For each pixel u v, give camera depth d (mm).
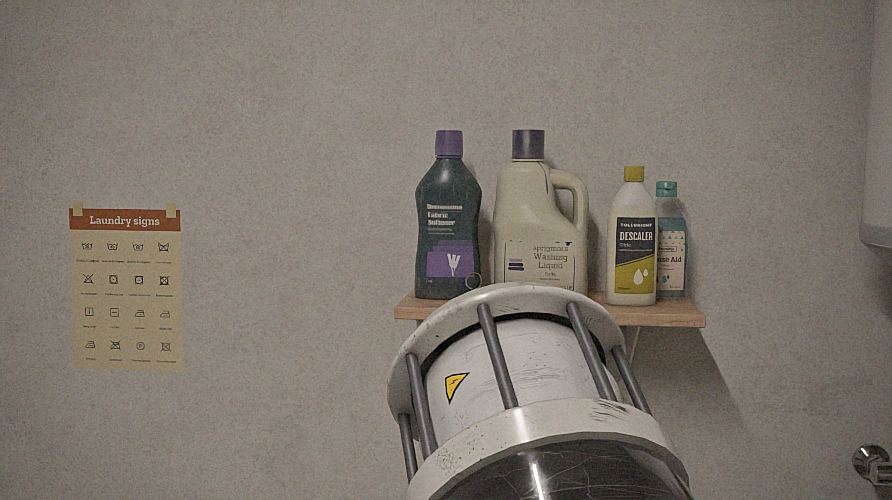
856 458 1457
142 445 1598
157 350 1575
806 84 1415
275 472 1576
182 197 1543
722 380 1477
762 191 1439
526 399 419
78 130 1550
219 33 1506
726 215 1449
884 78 1165
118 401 1594
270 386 1561
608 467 370
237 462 1582
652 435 400
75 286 1579
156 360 1577
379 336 1531
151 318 1570
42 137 1558
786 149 1428
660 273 1388
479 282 1383
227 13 1501
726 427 1484
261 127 1515
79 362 1593
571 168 1467
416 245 1508
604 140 1457
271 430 1569
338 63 1490
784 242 1443
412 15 1469
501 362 420
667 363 1483
